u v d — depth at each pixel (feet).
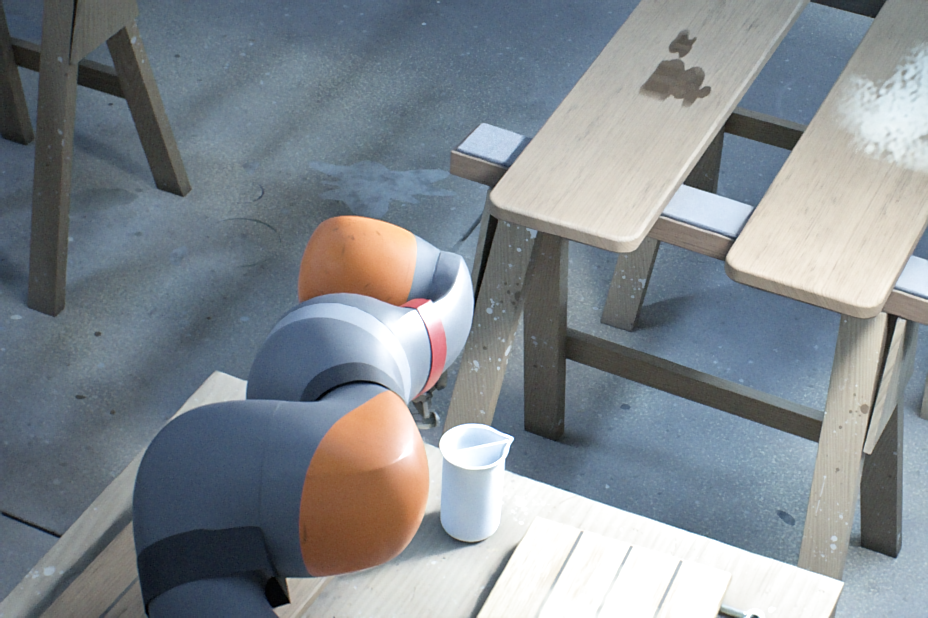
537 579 7.632
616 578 7.685
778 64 16.320
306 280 6.276
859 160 10.515
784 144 13.865
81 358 12.348
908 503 12.152
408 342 5.979
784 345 13.299
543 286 11.160
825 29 16.892
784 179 10.286
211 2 16.148
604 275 13.709
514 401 12.522
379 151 14.637
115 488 7.926
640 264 13.108
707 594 7.671
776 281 9.580
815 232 9.927
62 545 7.624
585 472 12.059
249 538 5.046
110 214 13.624
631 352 11.522
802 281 9.579
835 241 9.883
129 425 11.899
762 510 11.960
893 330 10.263
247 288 13.135
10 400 11.940
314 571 5.151
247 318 12.874
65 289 12.891
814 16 17.057
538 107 15.374
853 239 9.915
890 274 9.707
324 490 5.065
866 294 9.551
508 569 7.657
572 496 8.225
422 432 12.181
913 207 10.209
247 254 13.438
